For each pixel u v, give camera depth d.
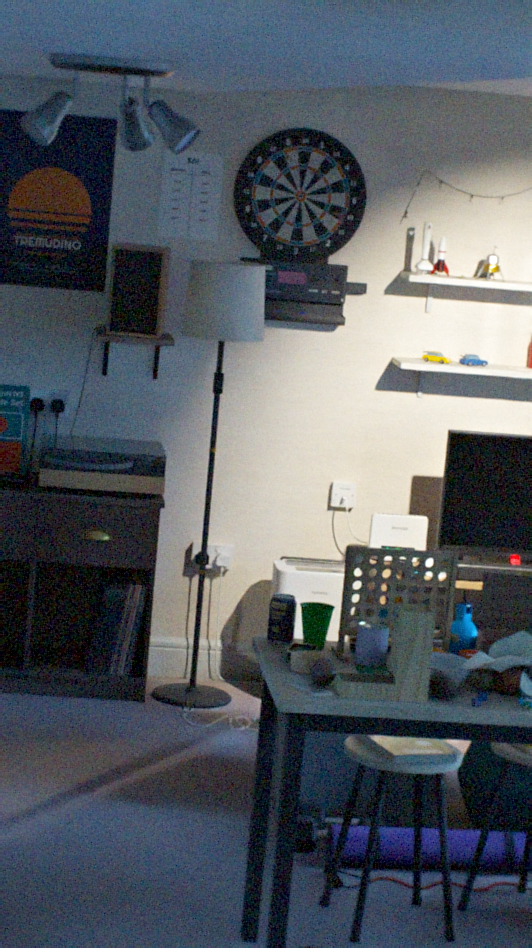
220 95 7.811
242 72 3.713
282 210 7.861
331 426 8.037
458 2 1.273
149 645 7.686
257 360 7.973
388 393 8.036
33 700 7.628
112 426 7.964
